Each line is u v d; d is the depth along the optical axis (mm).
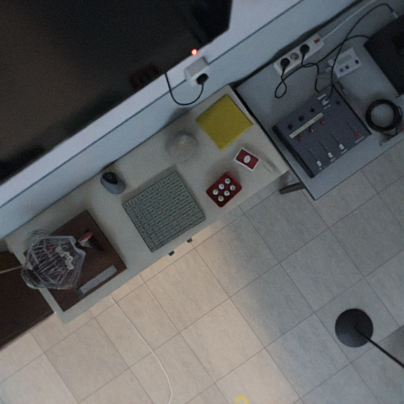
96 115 758
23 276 1198
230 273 2208
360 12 1509
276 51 1466
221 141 1424
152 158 1430
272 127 1494
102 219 1422
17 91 523
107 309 2203
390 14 1509
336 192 2224
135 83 738
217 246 2214
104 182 1357
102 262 1395
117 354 2193
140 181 1427
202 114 1426
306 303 2201
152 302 2204
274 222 2219
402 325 2195
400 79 1423
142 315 2201
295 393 2182
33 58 482
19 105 557
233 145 1431
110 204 1424
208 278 2208
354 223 2217
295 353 2191
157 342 2195
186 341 2195
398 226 2216
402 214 2218
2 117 557
